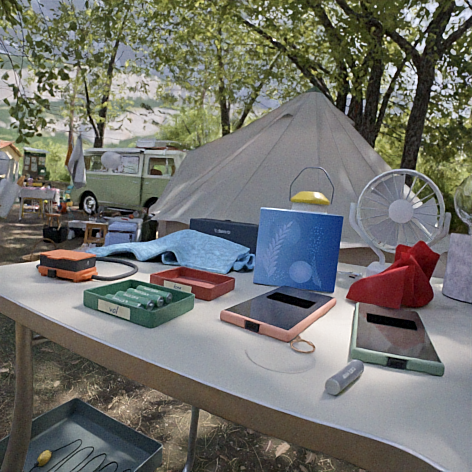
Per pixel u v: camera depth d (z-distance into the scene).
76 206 12.972
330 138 3.848
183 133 15.380
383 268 0.559
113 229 3.699
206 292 0.372
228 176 3.894
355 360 0.232
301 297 0.388
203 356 0.243
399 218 0.561
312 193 0.645
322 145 3.703
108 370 1.463
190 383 0.214
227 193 3.533
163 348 0.250
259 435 1.125
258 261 0.467
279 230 0.460
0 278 0.372
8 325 1.755
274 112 4.847
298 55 8.555
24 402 0.399
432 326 0.347
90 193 9.300
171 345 0.256
